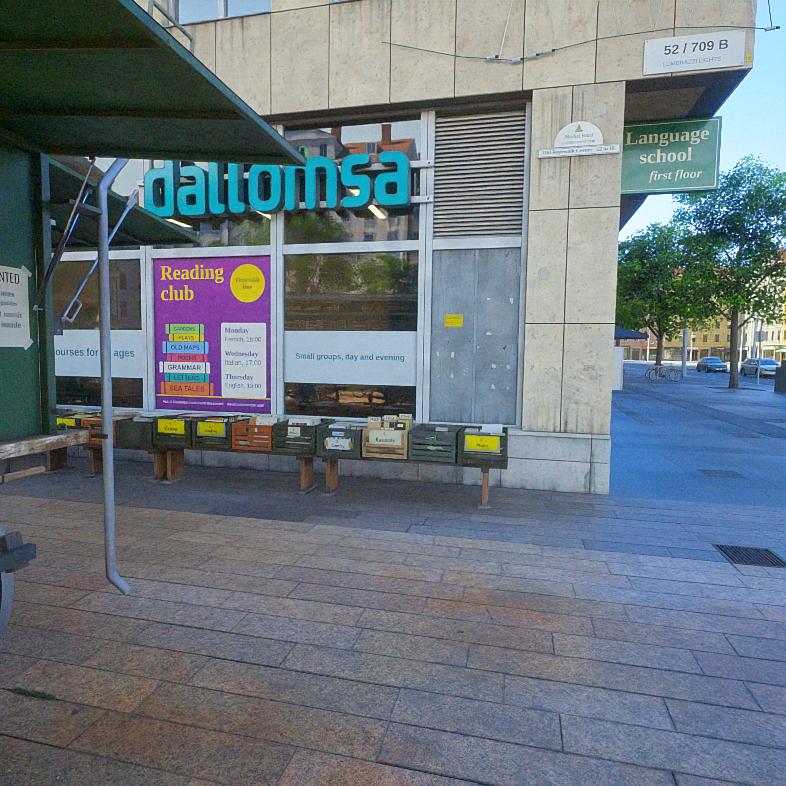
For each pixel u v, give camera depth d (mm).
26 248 2077
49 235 2132
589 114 5322
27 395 2101
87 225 3017
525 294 5770
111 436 2347
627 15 5185
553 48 5358
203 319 6742
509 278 5826
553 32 5348
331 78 5903
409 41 5683
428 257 5985
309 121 6194
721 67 5031
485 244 5837
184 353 6837
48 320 2140
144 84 1382
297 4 5936
